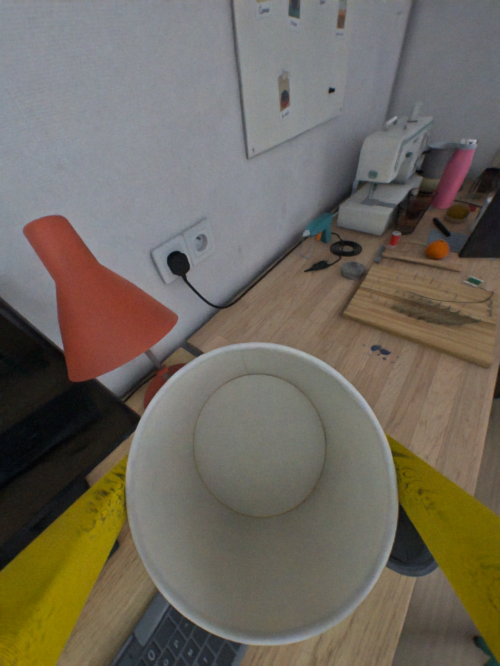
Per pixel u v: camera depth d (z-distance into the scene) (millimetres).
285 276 756
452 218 827
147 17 313
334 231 899
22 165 282
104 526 68
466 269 671
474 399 438
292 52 512
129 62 319
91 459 338
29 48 249
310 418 131
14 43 240
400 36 886
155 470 93
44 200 311
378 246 799
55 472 302
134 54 319
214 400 137
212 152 475
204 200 509
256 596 78
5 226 293
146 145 378
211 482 126
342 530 88
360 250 789
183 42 357
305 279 733
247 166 563
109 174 356
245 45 424
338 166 928
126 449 462
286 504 121
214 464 129
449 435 405
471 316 541
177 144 415
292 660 273
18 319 205
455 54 869
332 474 113
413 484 68
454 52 868
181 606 69
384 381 485
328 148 814
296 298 682
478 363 476
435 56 901
